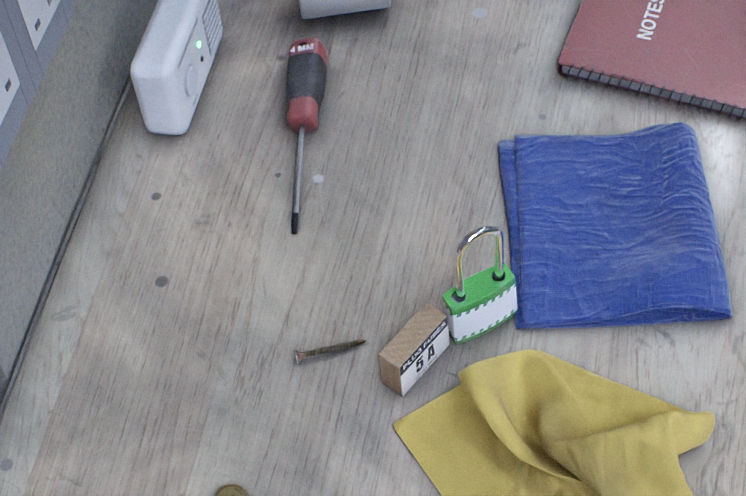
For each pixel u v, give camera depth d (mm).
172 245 966
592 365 897
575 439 816
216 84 1054
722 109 1015
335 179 994
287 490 854
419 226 967
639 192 970
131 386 901
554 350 905
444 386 893
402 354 864
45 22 782
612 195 970
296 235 967
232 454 870
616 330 912
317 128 1023
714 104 1013
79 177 988
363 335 917
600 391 885
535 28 1075
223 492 851
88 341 923
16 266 897
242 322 927
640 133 995
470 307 880
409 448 867
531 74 1047
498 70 1050
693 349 901
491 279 885
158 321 930
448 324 902
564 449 818
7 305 890
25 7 751
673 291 903
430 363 899
